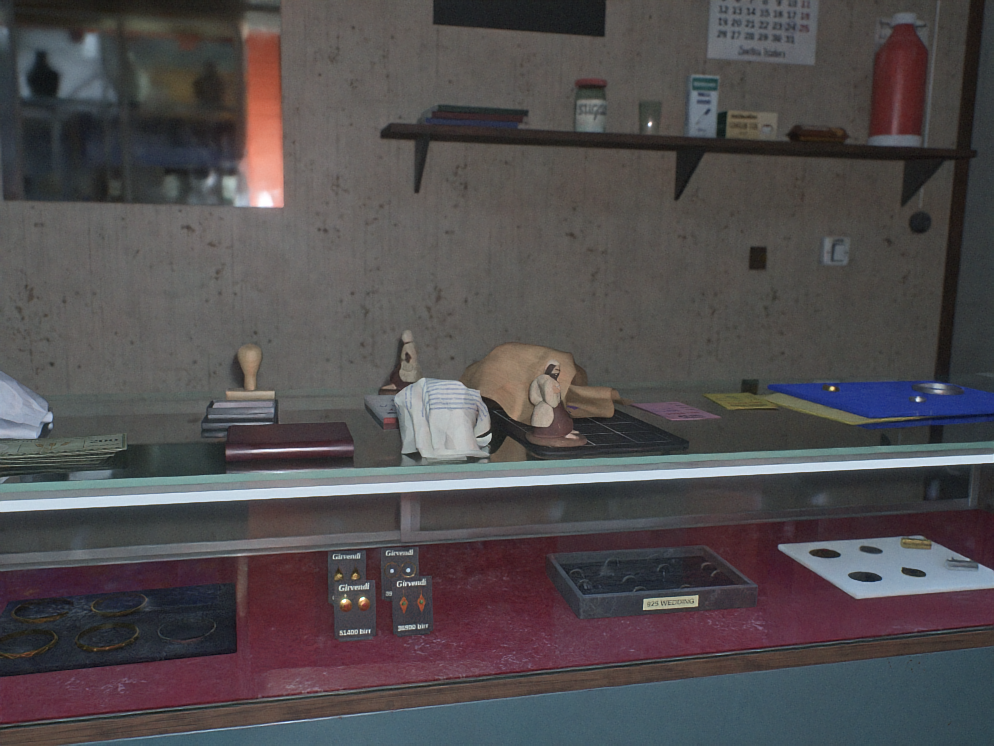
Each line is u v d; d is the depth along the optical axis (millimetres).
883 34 2379
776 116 2218
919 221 2457
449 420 920
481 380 1076
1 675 921
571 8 2175
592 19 2191
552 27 2171
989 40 3806
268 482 868
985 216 3844
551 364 959
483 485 924
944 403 1223
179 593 1121
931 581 1207
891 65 2267
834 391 1295
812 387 1328
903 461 1038
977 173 3883
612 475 955
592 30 2195
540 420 956
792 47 2323
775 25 2303
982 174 3856
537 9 2156
